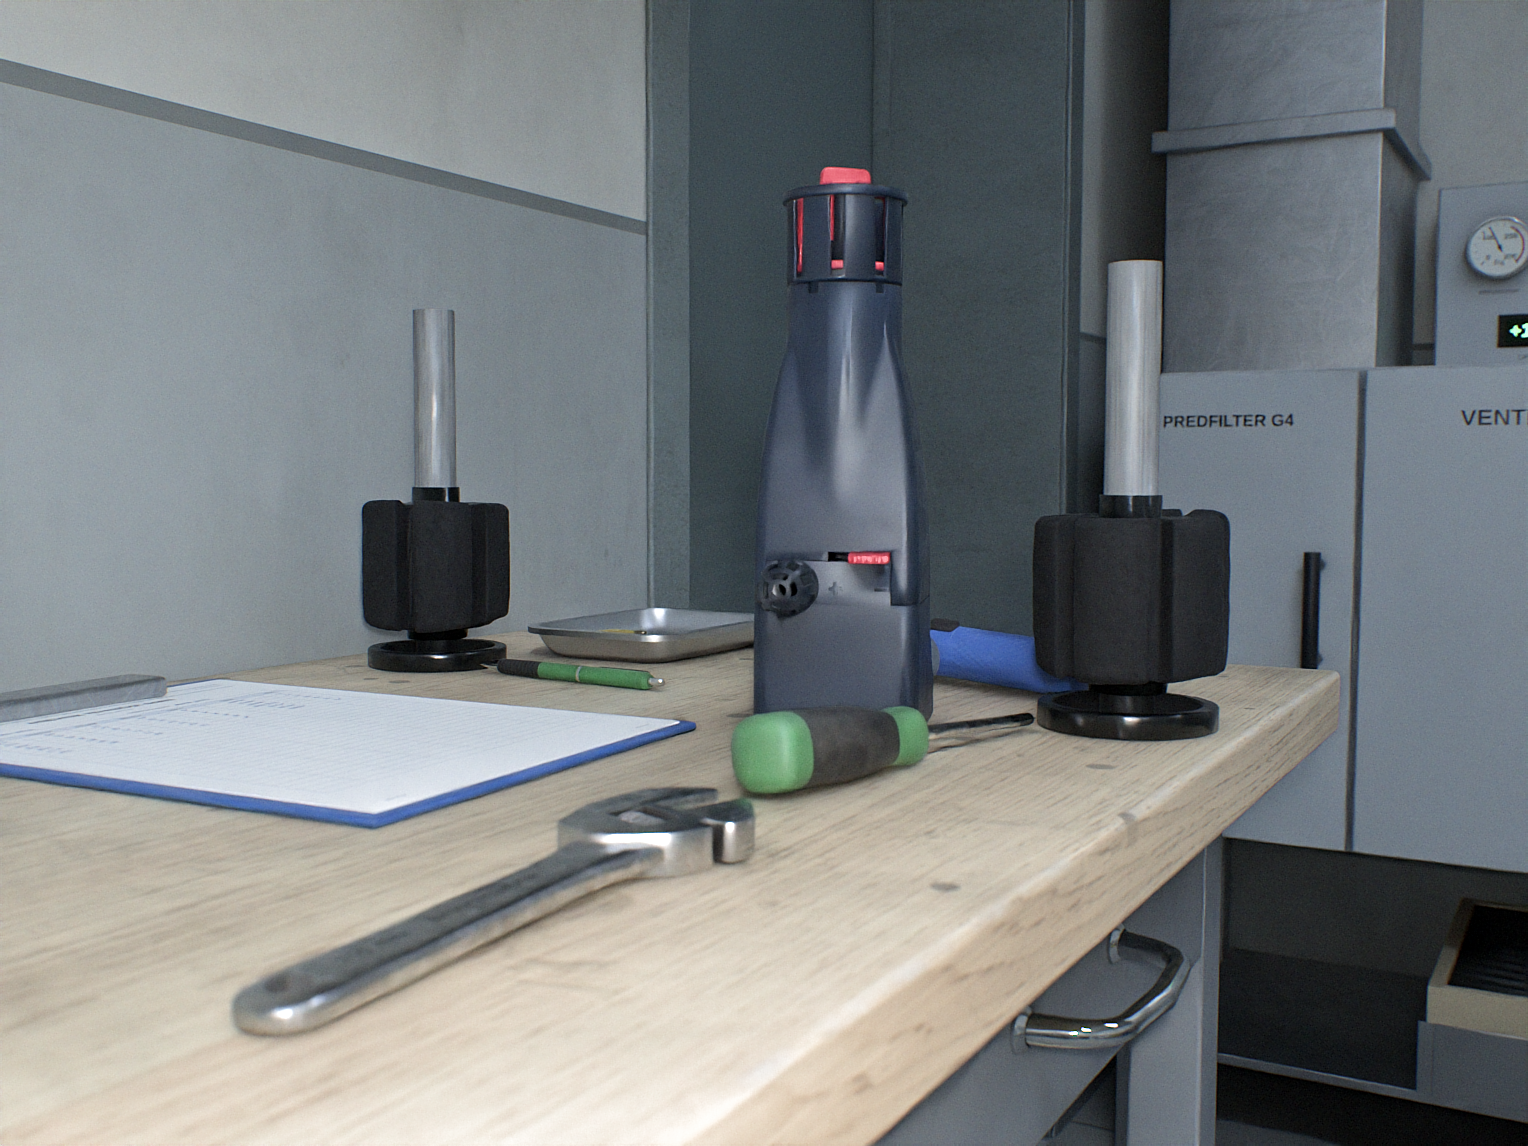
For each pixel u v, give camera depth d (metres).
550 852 0.484
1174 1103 0.901
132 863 0.469
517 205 1.129
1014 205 2.240
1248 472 2.080
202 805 0.550
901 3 2.311
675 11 1.291
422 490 0.925
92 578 0.827
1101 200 2.355
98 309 0.824
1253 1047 2.211
